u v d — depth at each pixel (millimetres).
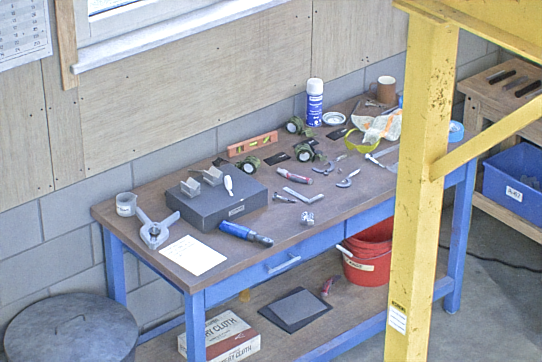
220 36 4581
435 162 2803
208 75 4627
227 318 4907
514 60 5705
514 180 5520
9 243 4342
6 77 4030
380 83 5137
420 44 2672
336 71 5097
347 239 5126
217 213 4364
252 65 4758
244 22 4631
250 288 5205
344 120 5014
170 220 4389
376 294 5175
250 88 4806
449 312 5383
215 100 4708
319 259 5382
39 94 4148
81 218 4516
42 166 4290
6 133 4127
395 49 5290
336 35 5001
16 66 4035
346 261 5205
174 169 4724
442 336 5254
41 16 4015
